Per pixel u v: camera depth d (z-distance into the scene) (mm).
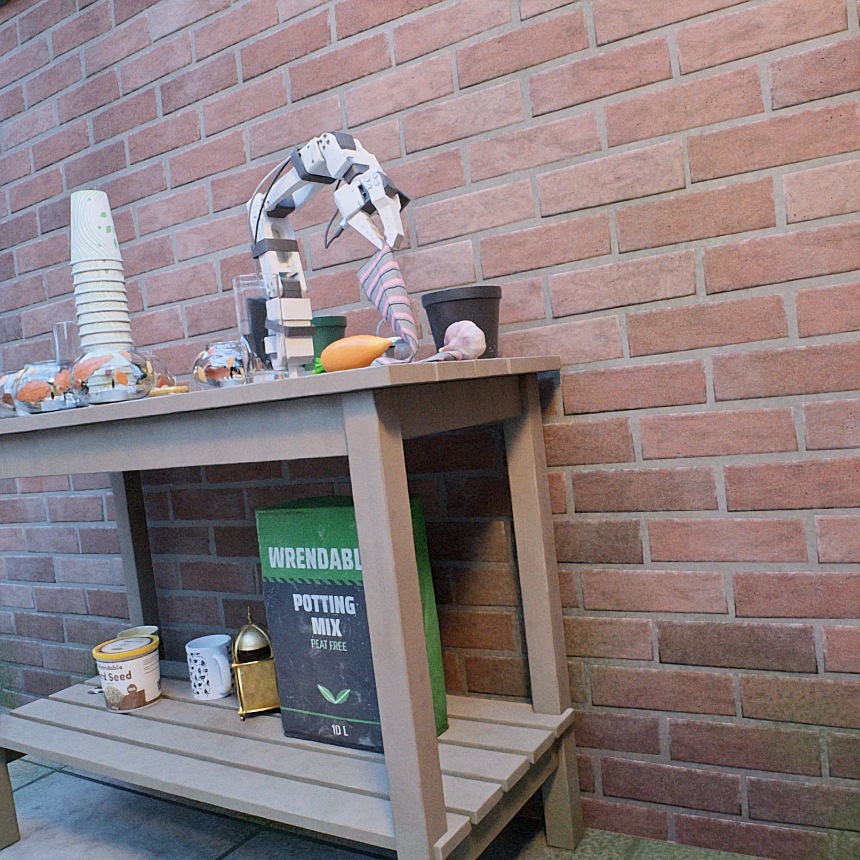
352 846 1297
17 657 2087
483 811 966
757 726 1124
